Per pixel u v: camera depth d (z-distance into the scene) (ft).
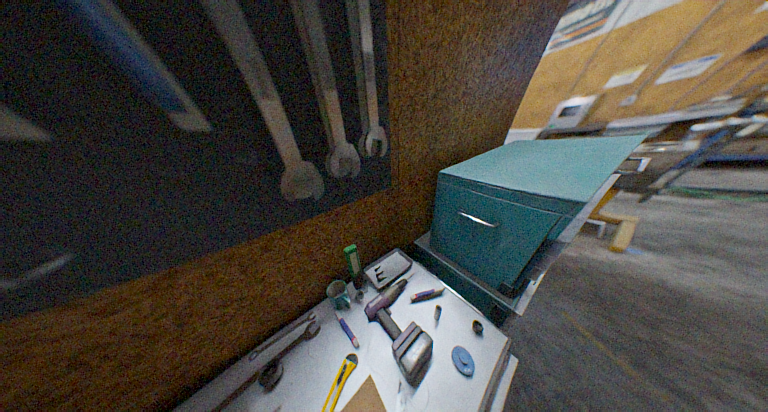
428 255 3.154
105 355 1.364
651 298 5.551
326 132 1.477
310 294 2.245
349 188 1.864
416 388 1.594
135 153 0.999
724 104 11.626
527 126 17.409
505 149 3.146
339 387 1.600
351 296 2.367
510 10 2.434
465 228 2.390
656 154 6.226
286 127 1.157
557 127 15.023
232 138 1.149
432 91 2.129
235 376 1.804
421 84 1.981
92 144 0.946
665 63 12.892
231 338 1.822
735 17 11.873
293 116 1.291
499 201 1.890
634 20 13.137
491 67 2.684
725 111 11.460
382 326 2.015
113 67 0.906
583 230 7.983
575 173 1.914
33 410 1.334
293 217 1.602
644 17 12.963
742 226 7.979
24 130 0.887
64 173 0.950
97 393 1.447
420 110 2.129
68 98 0.892
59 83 0.877
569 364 4.241
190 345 1.625
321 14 1.203
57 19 0.845
